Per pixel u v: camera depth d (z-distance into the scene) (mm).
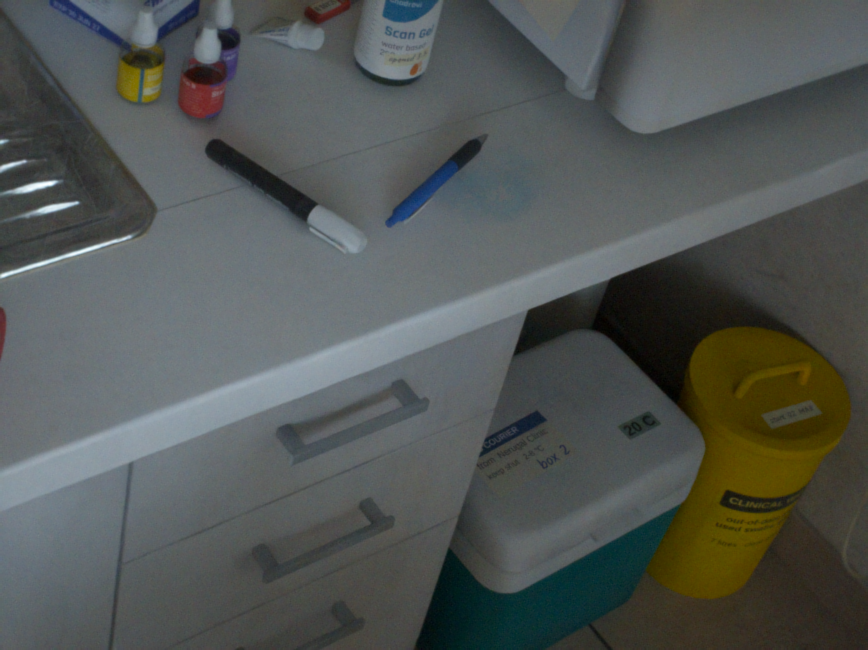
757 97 1325
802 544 2125
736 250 2076
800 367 1928
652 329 2253
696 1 1184
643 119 1257
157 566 1414
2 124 1181
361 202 1193
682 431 1885
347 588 1659
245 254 1132
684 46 1213
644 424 1880
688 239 1277
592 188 1257
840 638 2094
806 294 2002
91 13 1258
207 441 1330
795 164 1330
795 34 1294
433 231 1187
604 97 1275
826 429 1910
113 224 1123
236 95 1250
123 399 1021
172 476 1334
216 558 1464
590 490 1795
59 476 1000
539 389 1886
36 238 1103
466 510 1765
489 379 1541
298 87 1272
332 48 1315
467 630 1850
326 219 1150
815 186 1347
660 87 1235
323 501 1510
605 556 1892
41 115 1190
